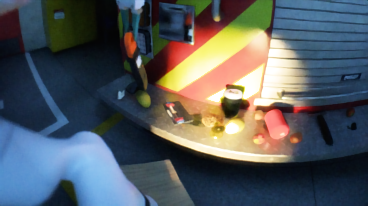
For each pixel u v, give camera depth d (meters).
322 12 0.577
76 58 1.539
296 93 0.602
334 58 0.569
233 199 0.372
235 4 0.638
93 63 1.605
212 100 0.694
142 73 0.481
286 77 0.621
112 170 0.125
